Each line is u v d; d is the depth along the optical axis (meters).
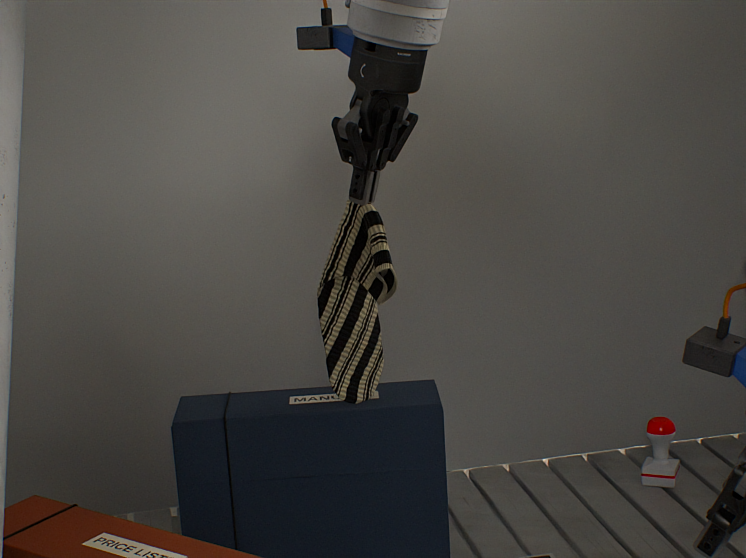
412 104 1.713
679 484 1.751
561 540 1.602
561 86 1.748
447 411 1.822
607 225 1.807
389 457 1.422
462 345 1.804
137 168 1.660
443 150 1.735
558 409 1.856
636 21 1.748
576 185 1.784
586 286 1.821
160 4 1.620
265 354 1.750
